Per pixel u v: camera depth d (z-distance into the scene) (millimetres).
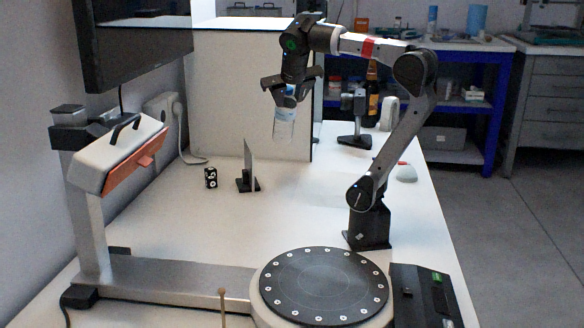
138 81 1243
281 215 1157
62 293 853
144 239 1048
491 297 2037
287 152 1485
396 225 1115
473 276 2179
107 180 679
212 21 1592
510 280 2151
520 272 2210
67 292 825
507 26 3495
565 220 2684
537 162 3520
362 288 801
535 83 2967
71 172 680
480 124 3800
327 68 3783
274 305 758
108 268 885
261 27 1423
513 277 2173
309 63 1369
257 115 1454
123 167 719
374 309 751
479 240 2477
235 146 1505
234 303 807
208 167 1366
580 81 2921
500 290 2083
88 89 884
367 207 964
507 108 3377
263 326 756
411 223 1124
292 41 938
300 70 1022
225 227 1100
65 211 957
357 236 1013
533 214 2749
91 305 838
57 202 928
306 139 1459
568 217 2718
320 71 1088
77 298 813
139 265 895
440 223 1125
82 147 754
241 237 1059
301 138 1460
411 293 792
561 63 2899
